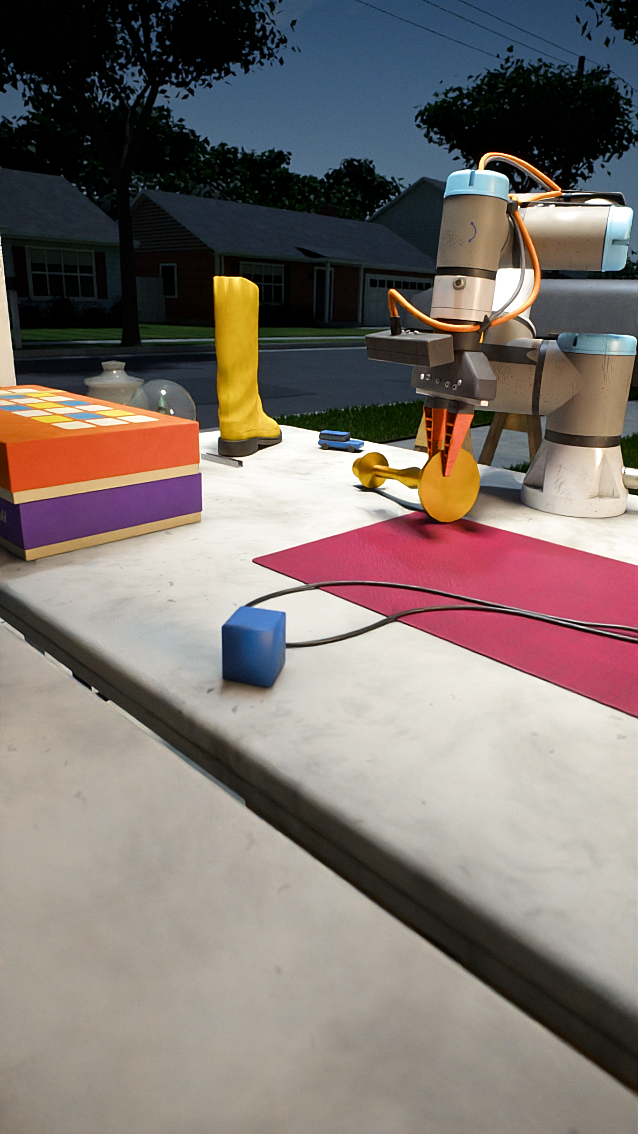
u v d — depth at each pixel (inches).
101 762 14.60
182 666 18.53
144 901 11.25
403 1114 8.35
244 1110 8.34
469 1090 8.63
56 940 10.50
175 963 10.21
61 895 11.30
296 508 33.03
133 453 27.21
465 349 28.62
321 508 33.16
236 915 11.05
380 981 10.04
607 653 19.83
